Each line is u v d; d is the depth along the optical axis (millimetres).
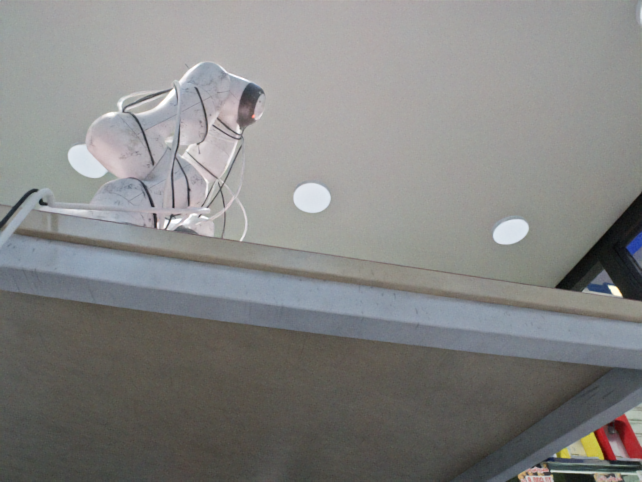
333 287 458
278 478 1013
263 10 2235
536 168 2924
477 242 3457
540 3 2169
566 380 629
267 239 3479
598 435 2585
